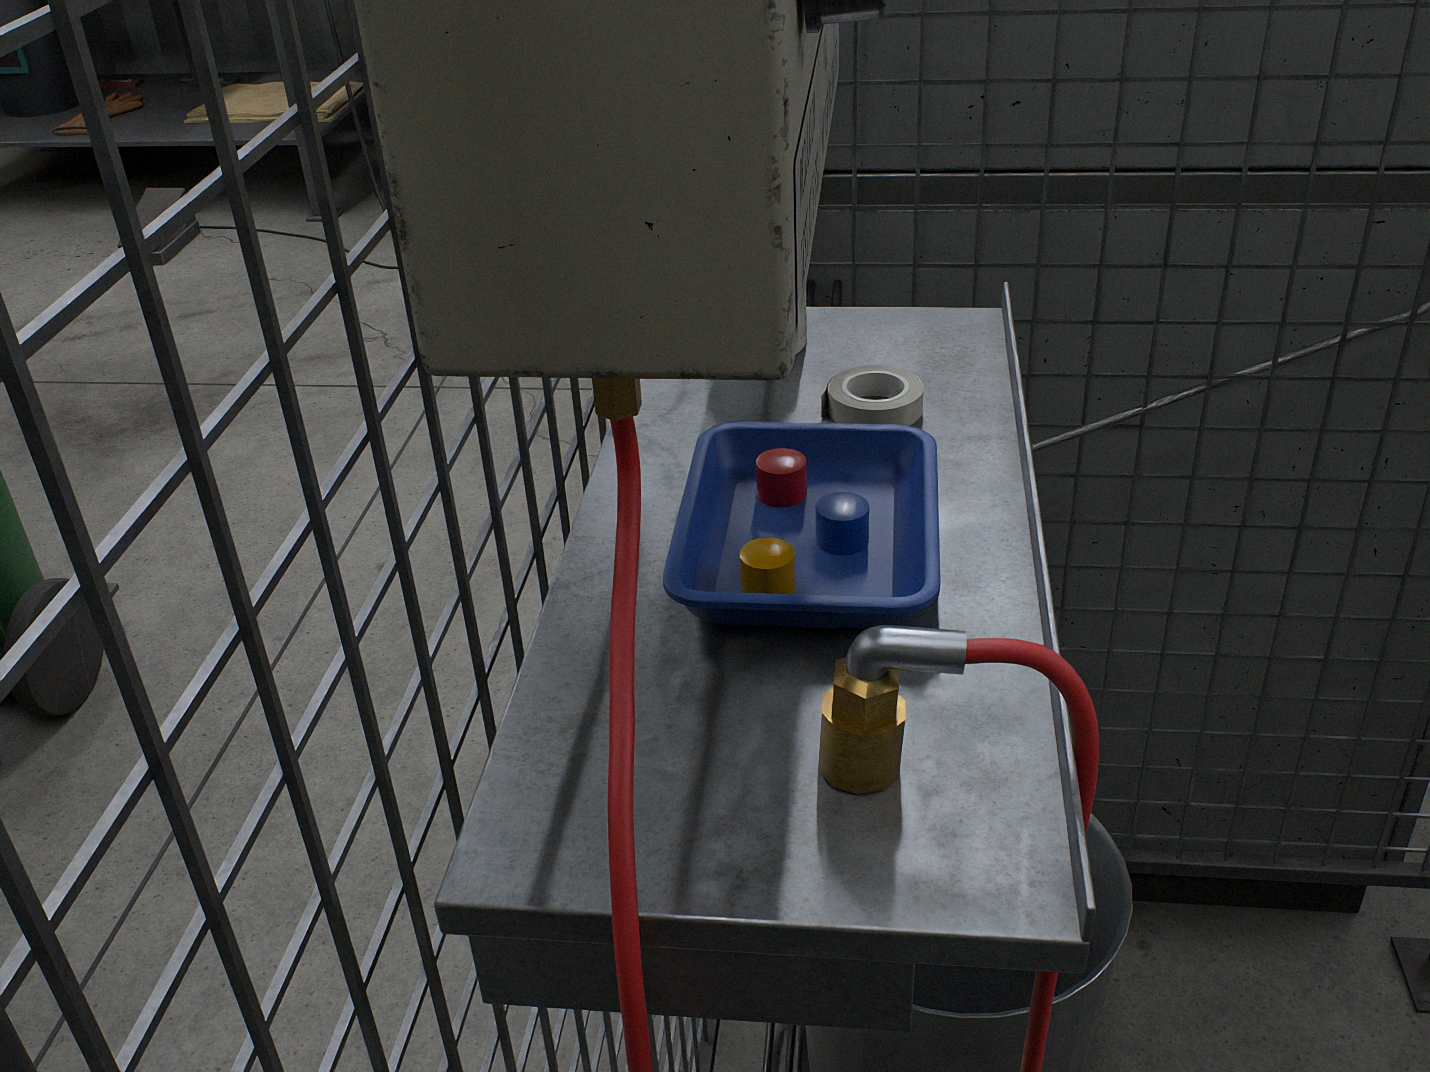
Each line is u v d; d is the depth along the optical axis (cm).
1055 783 45.9
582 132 35.7
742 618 52.7
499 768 47.7
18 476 260.9
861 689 43.9
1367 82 108.1
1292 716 143.8
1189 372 123.5
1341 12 99.3
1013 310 122.1
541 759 48.0
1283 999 152.3
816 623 52.5
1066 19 108.0
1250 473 121.1
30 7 373.1
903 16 103.1
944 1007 151.8
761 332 38.3
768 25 33.7
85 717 201.6
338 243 39.6
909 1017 46.4
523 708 50.3
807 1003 46.6
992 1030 111.3
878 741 44.6
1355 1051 146.5
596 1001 47.8
